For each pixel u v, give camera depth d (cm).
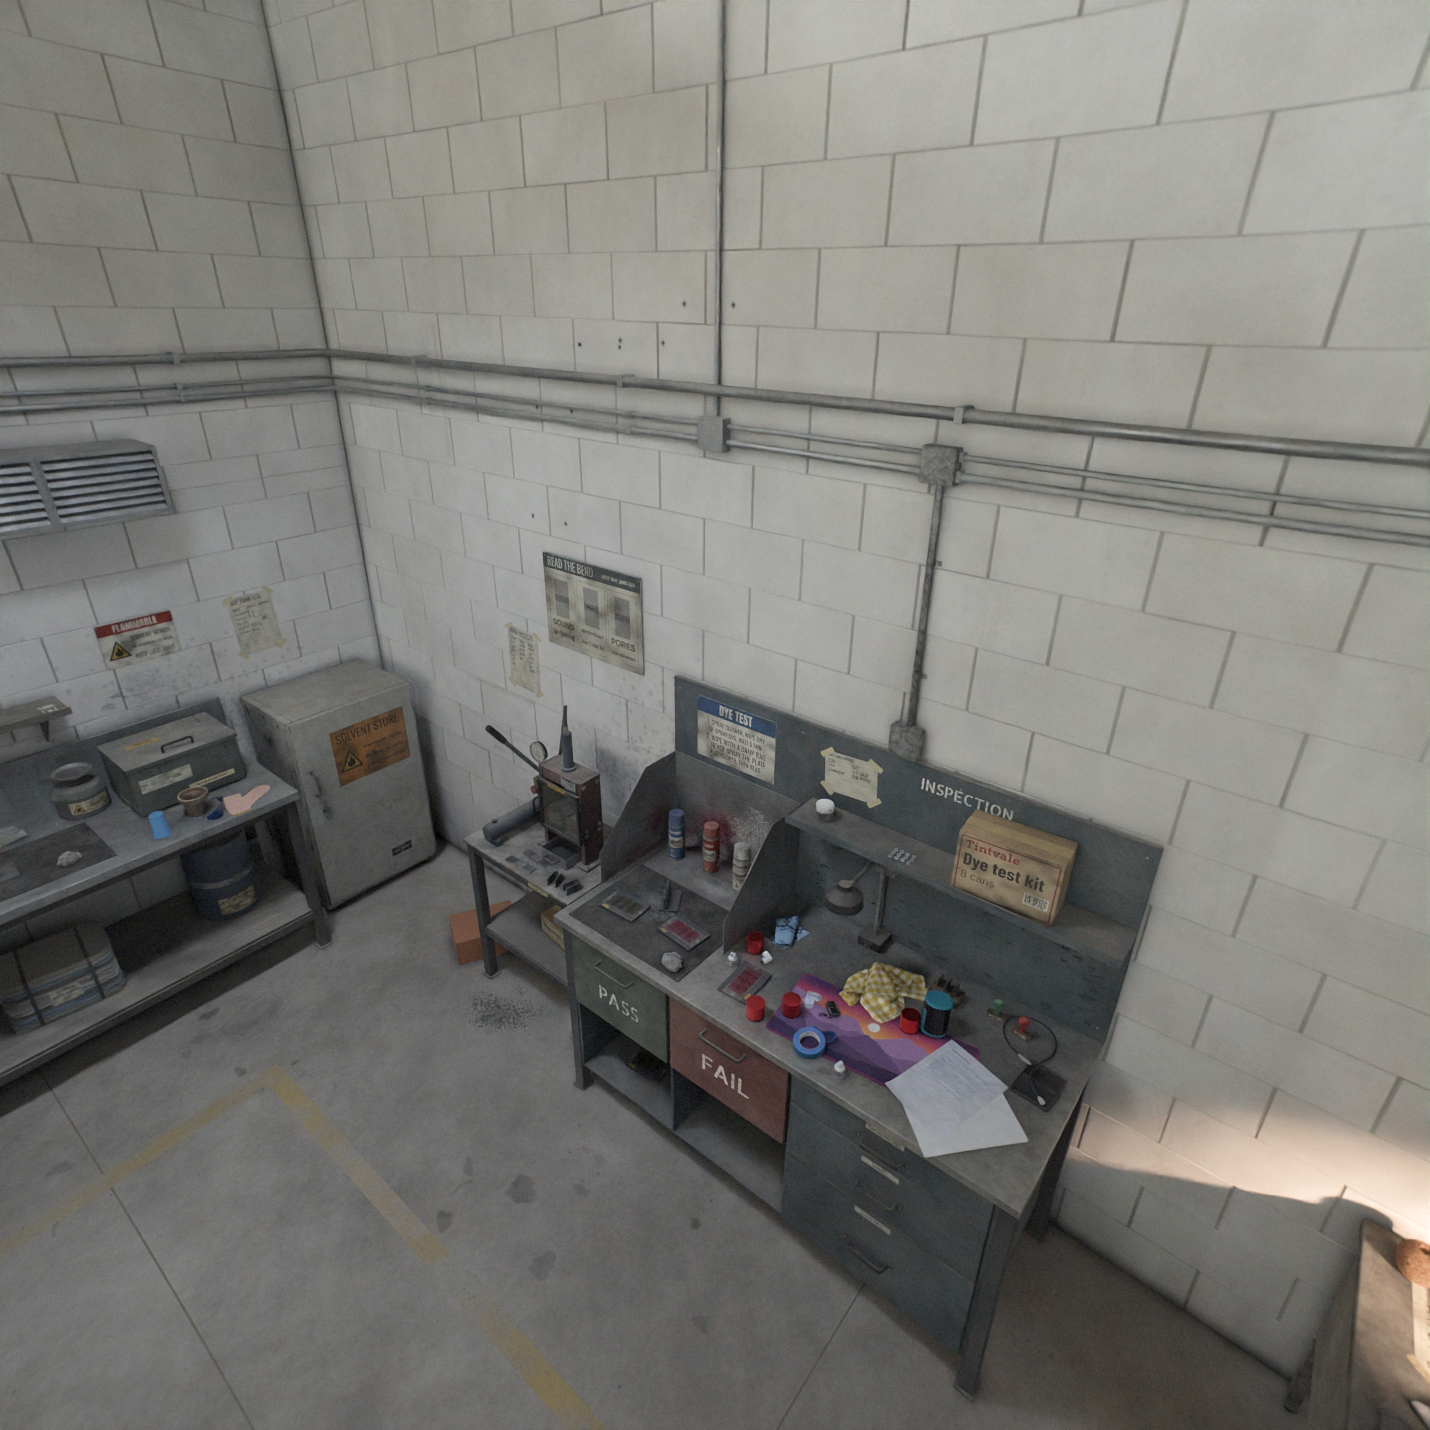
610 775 374.2
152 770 356.4
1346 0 155.5
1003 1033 259.0
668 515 300.4
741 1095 272.8
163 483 344.3
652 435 290.3
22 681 348.0
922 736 261.6
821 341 240.8
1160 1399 252.9
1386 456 166.4
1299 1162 232.6
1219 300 179.6
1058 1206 293.1
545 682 381.8
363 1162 316.1
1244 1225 249.7
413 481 395.3
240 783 385.9
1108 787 230.9
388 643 463.4
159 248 342.8
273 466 399.6
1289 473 181.9
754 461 269.4
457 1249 287.9
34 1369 259.4
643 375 286.2
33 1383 256.3
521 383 326.0
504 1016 380.3
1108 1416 248.7
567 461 324.3
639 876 327.8
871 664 267.0
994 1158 222.2
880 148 212.9
